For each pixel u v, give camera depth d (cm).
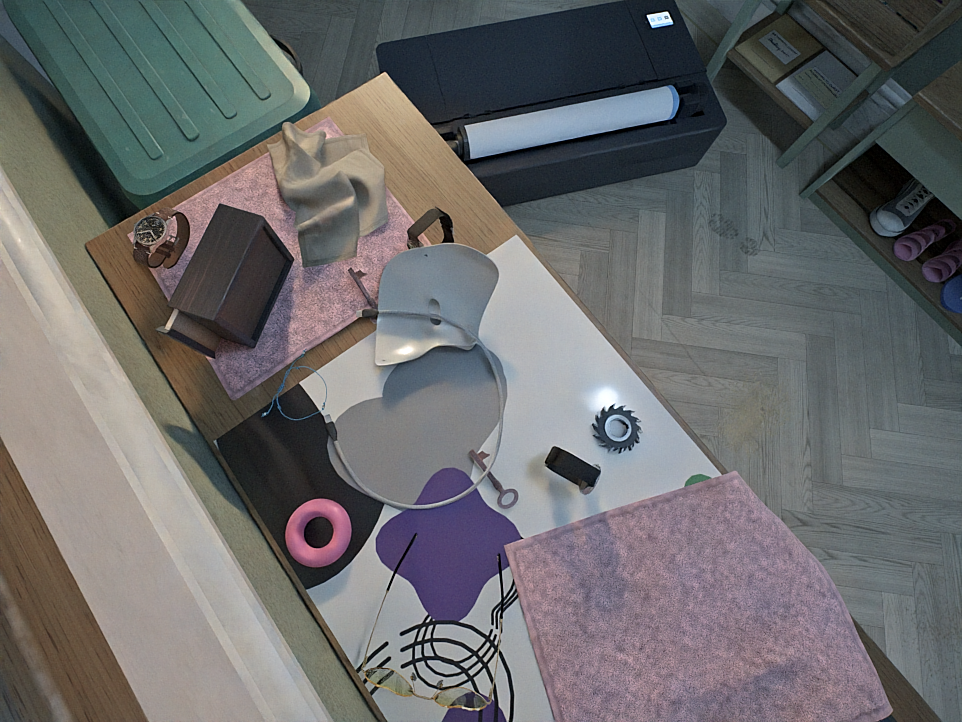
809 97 153.1
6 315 40.9
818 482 139.4
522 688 53.5
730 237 159.0
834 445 142.3
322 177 65.0
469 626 54.9
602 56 150.8
